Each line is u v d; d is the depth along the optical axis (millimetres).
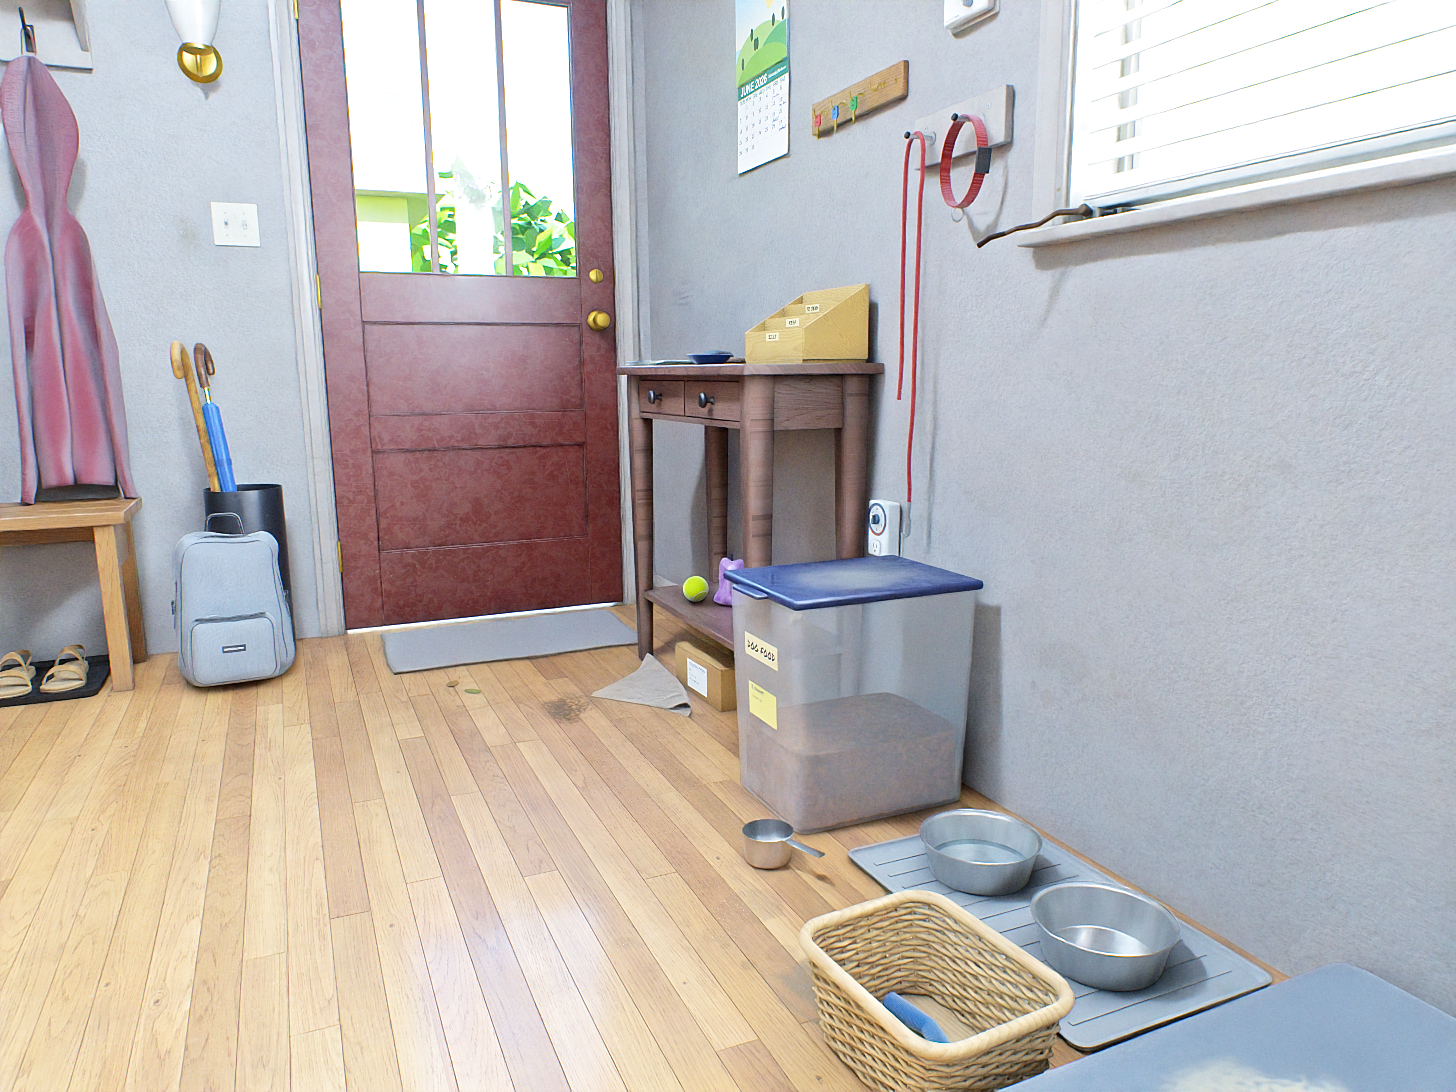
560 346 3232
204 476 2867
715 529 2788
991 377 1762
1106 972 1268
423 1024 1234
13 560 2713
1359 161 1195
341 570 3049
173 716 2357
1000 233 1566
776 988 1299
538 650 2860
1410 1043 1017
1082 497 1584
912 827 1751
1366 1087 956
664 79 3040
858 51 2063
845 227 2164
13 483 2686
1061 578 1643
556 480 3297
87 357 2620
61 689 2511
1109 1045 1184
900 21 1922
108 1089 1126
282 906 1511
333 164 2875
